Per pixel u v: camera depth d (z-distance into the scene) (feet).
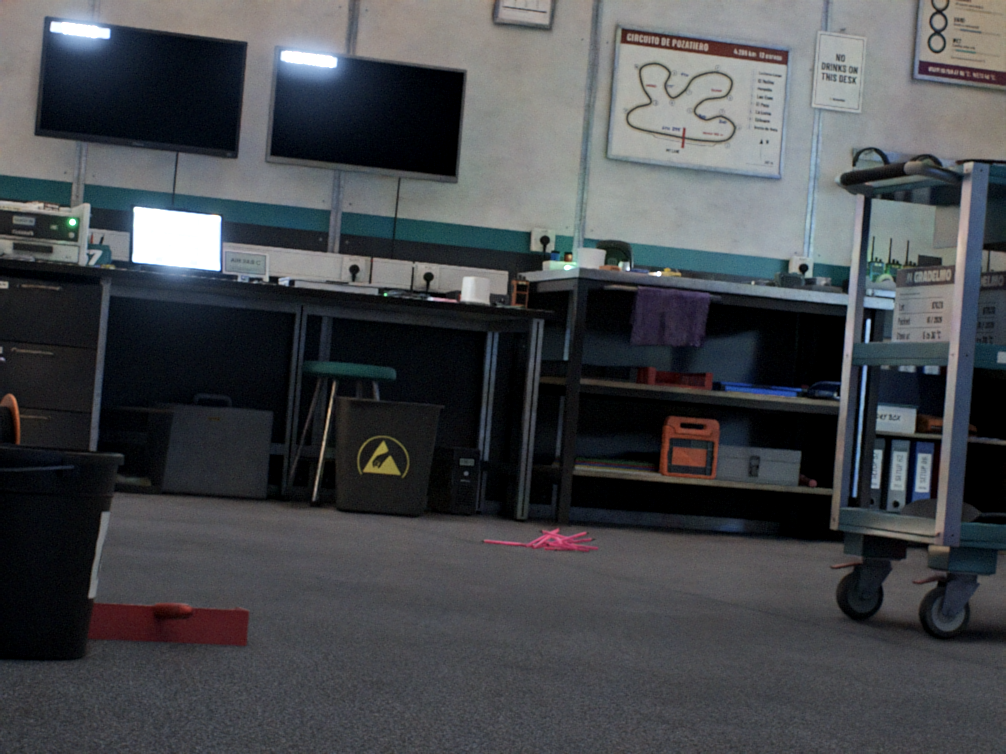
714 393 29.328
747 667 12.102
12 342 26.861
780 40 31.632
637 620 14.636
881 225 32.067
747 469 29.888
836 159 31.873
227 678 9.698
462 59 30.375
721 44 31.351
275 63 29.388
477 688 10.097
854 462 30.562
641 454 31.099
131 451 28.341
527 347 30.426
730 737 9.123
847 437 16.536
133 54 28.882
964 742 9.601
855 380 16.552
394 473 27.219
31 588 9.713
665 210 31.177
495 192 30.510
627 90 30.978
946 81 32.272
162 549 17.728
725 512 31.441
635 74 31.008
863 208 16.451
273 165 29.680
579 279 28.505
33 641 9.738
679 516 31.248
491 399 30.258
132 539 18.667
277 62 29.394
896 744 9.341
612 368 30.178
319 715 8.756
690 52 31.226
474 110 30.424
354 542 20.949
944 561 15.123
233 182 29.537
